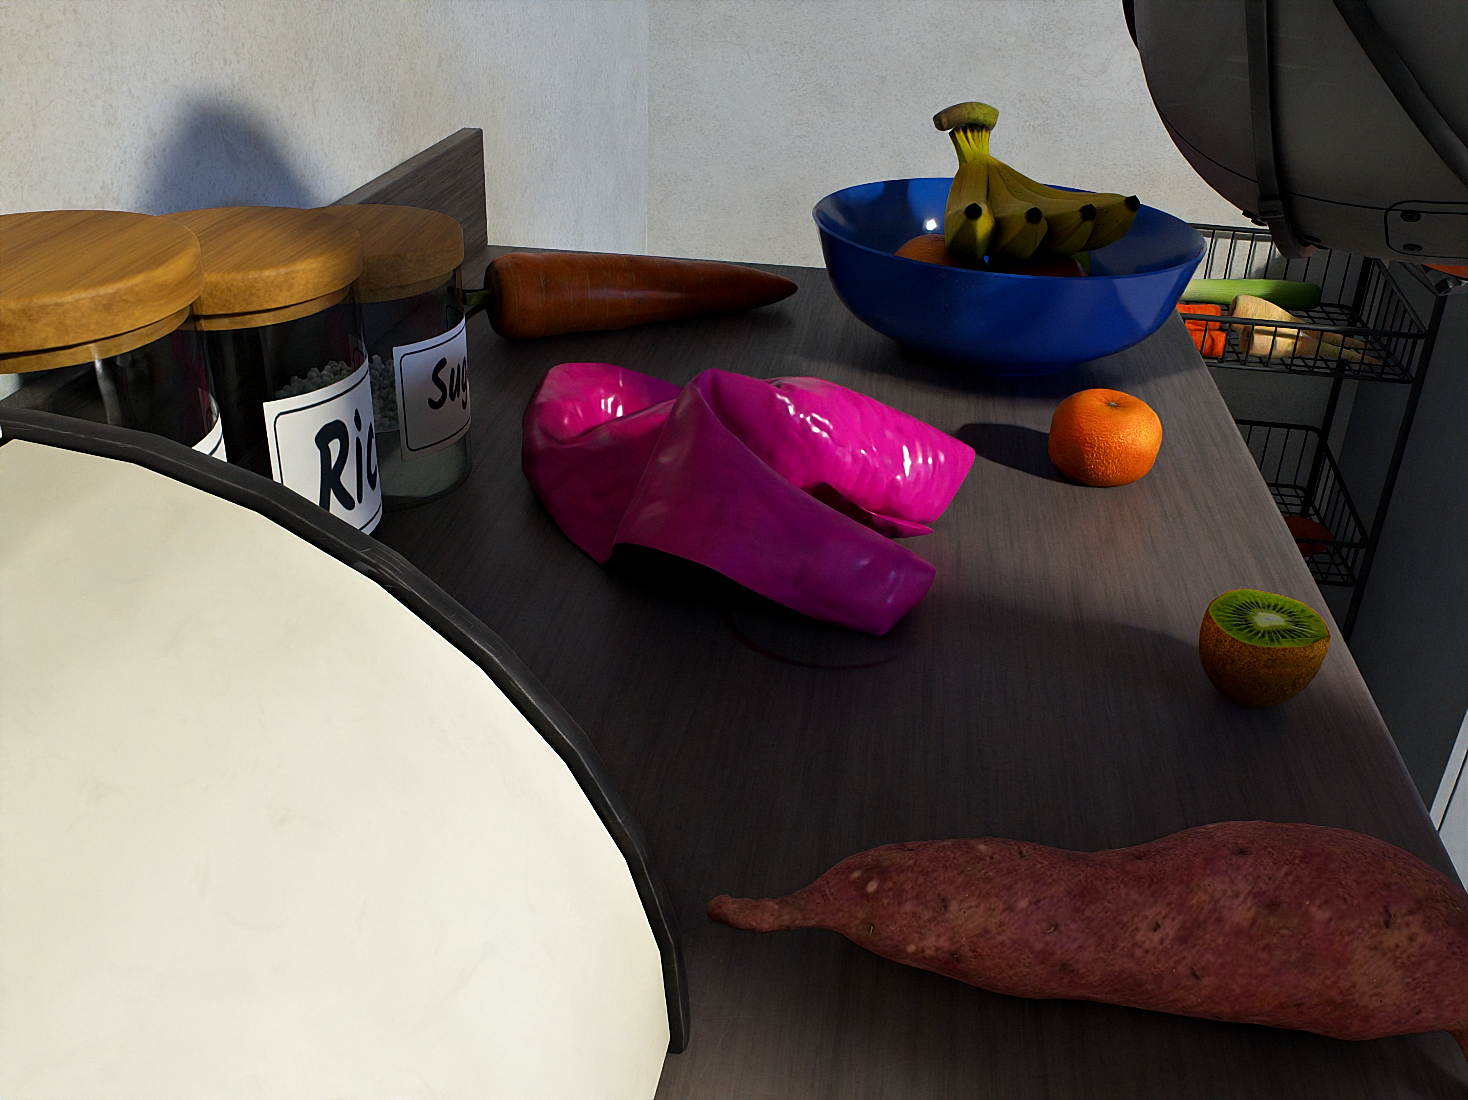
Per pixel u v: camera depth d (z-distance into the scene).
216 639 0.285
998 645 0.597
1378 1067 0.390
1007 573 0.657
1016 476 0.759
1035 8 1.729
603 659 0.577
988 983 0.400
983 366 0.879
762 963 0.423
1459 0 0.289
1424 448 1.632
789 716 0.544
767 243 1.930
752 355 0.923
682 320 0.985
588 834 0.340
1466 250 0.329
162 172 0.671
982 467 0.768
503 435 0.787
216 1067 0.220
